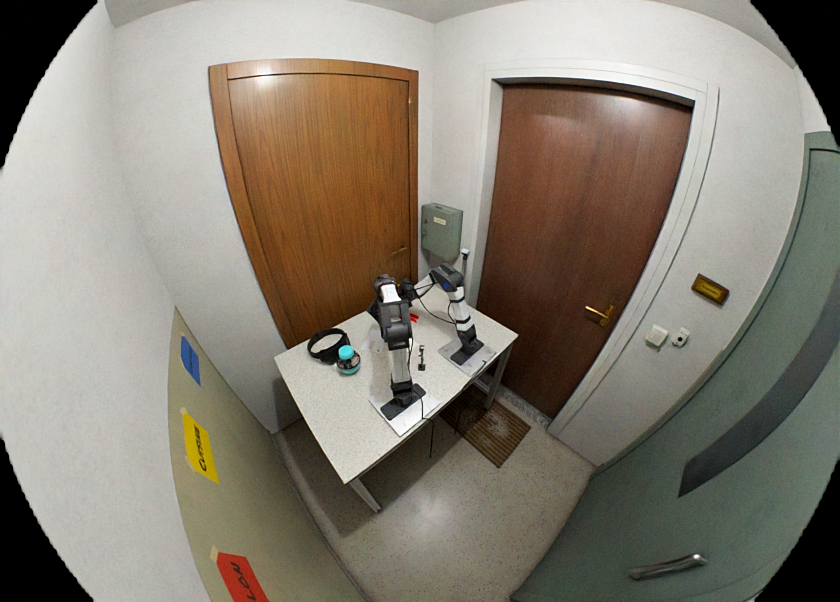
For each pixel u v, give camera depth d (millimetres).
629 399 1052
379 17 793
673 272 733
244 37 530
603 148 831
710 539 187
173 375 576
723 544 140
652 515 468
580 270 1152
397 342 791
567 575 604
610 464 1118
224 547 323
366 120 1062
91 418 174
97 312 283
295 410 1613
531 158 1102
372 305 987
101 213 341
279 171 920
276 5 514
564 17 568
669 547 293
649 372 931
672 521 361
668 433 723
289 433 1567
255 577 329
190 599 126
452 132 1260
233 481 596
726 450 328
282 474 1189
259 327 1185
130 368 358
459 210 1458
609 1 404
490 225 1471
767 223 364
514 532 1087
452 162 1357
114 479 162
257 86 677
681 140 572
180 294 831
